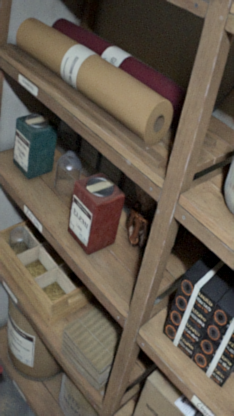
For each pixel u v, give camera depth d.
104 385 1.370
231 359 0.925
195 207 0.843
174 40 1.302
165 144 1.016
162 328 1.077
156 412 1.181
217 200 0.882
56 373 1.906
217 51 0.713
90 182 1.191
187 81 1.307
